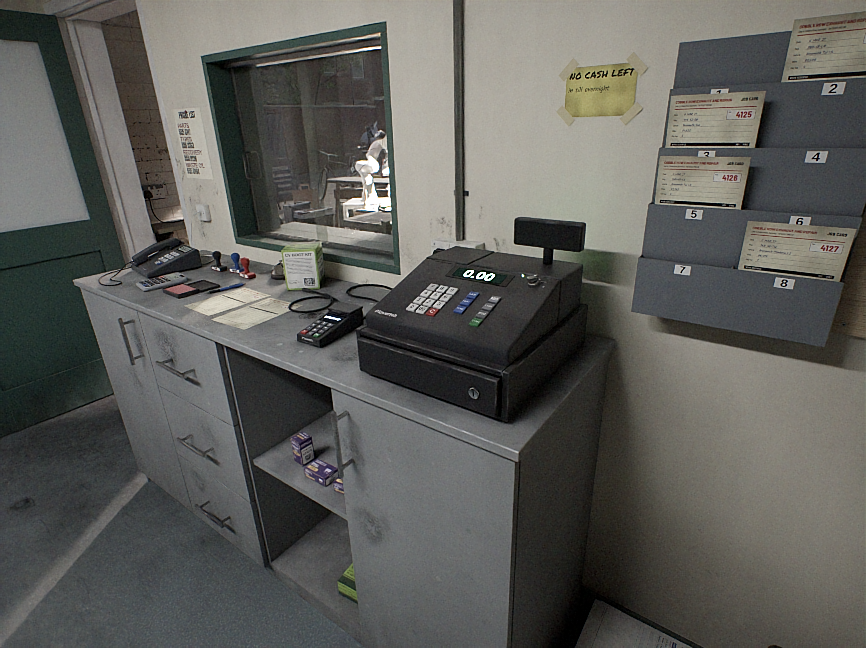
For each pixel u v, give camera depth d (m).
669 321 1.097
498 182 1.235
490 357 0.851
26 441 2.480
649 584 1.362
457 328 0.905
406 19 1.239
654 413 1.189
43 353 2.585
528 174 1.181
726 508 1.160
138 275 1.822
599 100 1.034
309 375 1.073
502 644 0.997
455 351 0.895
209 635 1.500
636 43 0.961
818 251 0.815
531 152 1.159
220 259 2.005
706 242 0.933
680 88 0.918
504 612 0.959
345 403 1.047
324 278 1.675
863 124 0.788
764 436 1.058
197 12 1.704
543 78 1.087
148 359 1.639
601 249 1.135
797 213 0.837
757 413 1.051
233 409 1.405
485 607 0.990
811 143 0.833
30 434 2.537
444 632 1.110
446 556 1.012
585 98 1.049
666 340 1.115
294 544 1.706
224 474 1.574
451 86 1.225
